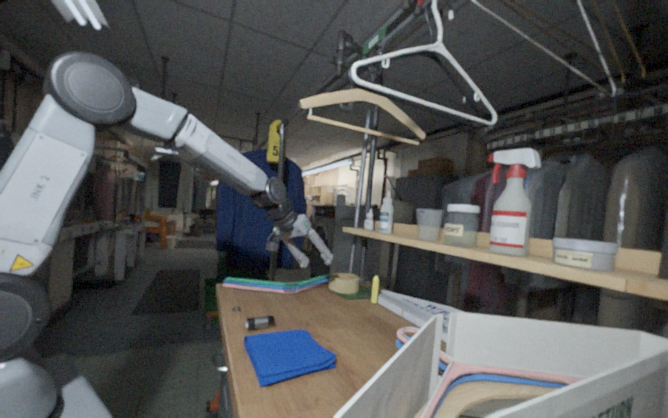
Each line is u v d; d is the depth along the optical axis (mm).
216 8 1751
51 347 1969
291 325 645
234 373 444
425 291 3368
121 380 1682
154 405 1503
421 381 339
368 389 208
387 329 669
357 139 4519
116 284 3464
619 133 2159
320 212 4211
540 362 390
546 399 212
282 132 1404
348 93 762
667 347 358
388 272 4043
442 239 798
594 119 1476
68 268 2609
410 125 864
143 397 1555
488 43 1864
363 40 1875
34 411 365
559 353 388
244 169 608
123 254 3352
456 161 3542
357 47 1025
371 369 489
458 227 636
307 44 2051
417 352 312
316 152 5785
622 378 273
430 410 278
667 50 1782
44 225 364
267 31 1938
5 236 338
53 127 368
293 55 2209
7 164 345
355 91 773
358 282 955
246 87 2881
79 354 1913
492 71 2194
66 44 2339
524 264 475
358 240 3951
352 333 630
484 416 374
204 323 2395
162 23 1944
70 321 2383
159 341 2177
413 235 907
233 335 572
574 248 432
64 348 1970
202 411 1489
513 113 2738
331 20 1766
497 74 2231
